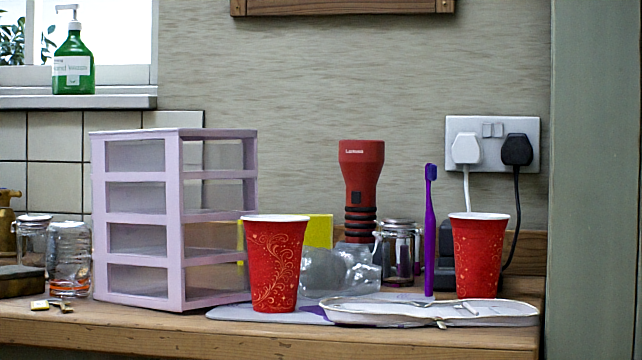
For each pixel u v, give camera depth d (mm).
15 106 1767
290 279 1199
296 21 1669
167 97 1728
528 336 1086
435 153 1622
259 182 1694
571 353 1071
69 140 1767
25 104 1761
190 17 1713
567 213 1067
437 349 1066
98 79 1960
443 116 1616
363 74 1645
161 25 1726
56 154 1774
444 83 1614
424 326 1146
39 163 1783
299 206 1679
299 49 1669
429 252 1329
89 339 1163
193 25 1712
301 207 1678
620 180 1052
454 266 1440
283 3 1653
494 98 1596
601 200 1058
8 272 1299
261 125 1690
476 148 1566
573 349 1070
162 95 1730
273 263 1190
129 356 1174
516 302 1250
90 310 1220
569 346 1071
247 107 1694
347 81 1652
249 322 1162
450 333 1105
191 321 1162
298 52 1670
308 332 1106
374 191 1535
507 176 1595
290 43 1672
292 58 1673
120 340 1154
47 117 1776
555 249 1072
